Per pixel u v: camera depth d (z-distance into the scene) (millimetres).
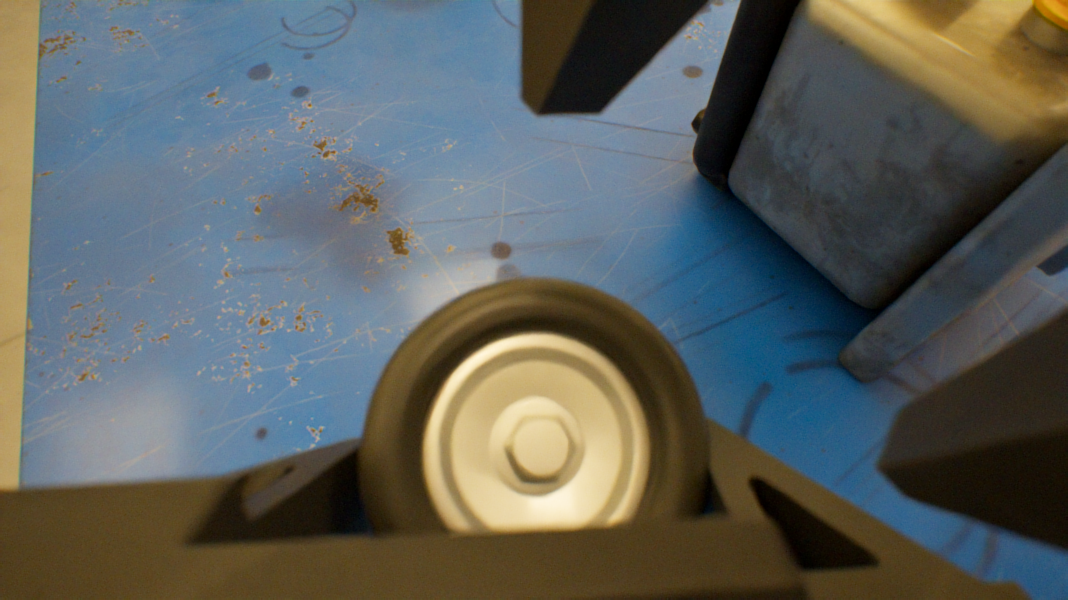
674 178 275
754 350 224
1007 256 144
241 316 233
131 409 211
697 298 237
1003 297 238
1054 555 183
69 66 324
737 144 238
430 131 294
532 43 74
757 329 229
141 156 284
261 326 230
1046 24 148
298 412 210
